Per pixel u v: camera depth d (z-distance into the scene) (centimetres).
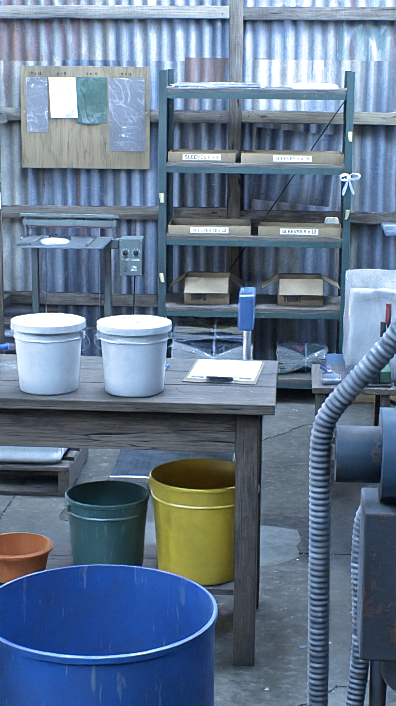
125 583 306.5
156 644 306.9
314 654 278.5
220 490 422.0
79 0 763.4
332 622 458.9
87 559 433.1
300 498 586.3
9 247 795.7
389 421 259.9
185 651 268.3
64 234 737.5
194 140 774.1
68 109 768.1
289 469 626.9
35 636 303.6
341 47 758.4
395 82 759.9
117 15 757.2
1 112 772.7
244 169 718.4
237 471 412.5
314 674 280.0
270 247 783.2
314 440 267.5
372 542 261.3
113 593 307.3
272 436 680.6
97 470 623.0
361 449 260.9
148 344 406.7
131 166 772.7
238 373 440.5
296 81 764.0
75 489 445.8
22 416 414.5
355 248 780.5
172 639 304.0
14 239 793.1
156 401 406.4
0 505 573.9
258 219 775.0
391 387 570.2
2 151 782.5
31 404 408.5
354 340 609.3
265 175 772.6
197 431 411.6
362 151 769.6
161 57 766.6
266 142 768.8
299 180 773.4
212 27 762.2
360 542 272.7
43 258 793.9
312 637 277.7
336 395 263.8
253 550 417.4
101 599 307.7
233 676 418.6
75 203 786.8
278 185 773.3
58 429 414.6
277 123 768.9
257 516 419.5
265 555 519.2
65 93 766.6
